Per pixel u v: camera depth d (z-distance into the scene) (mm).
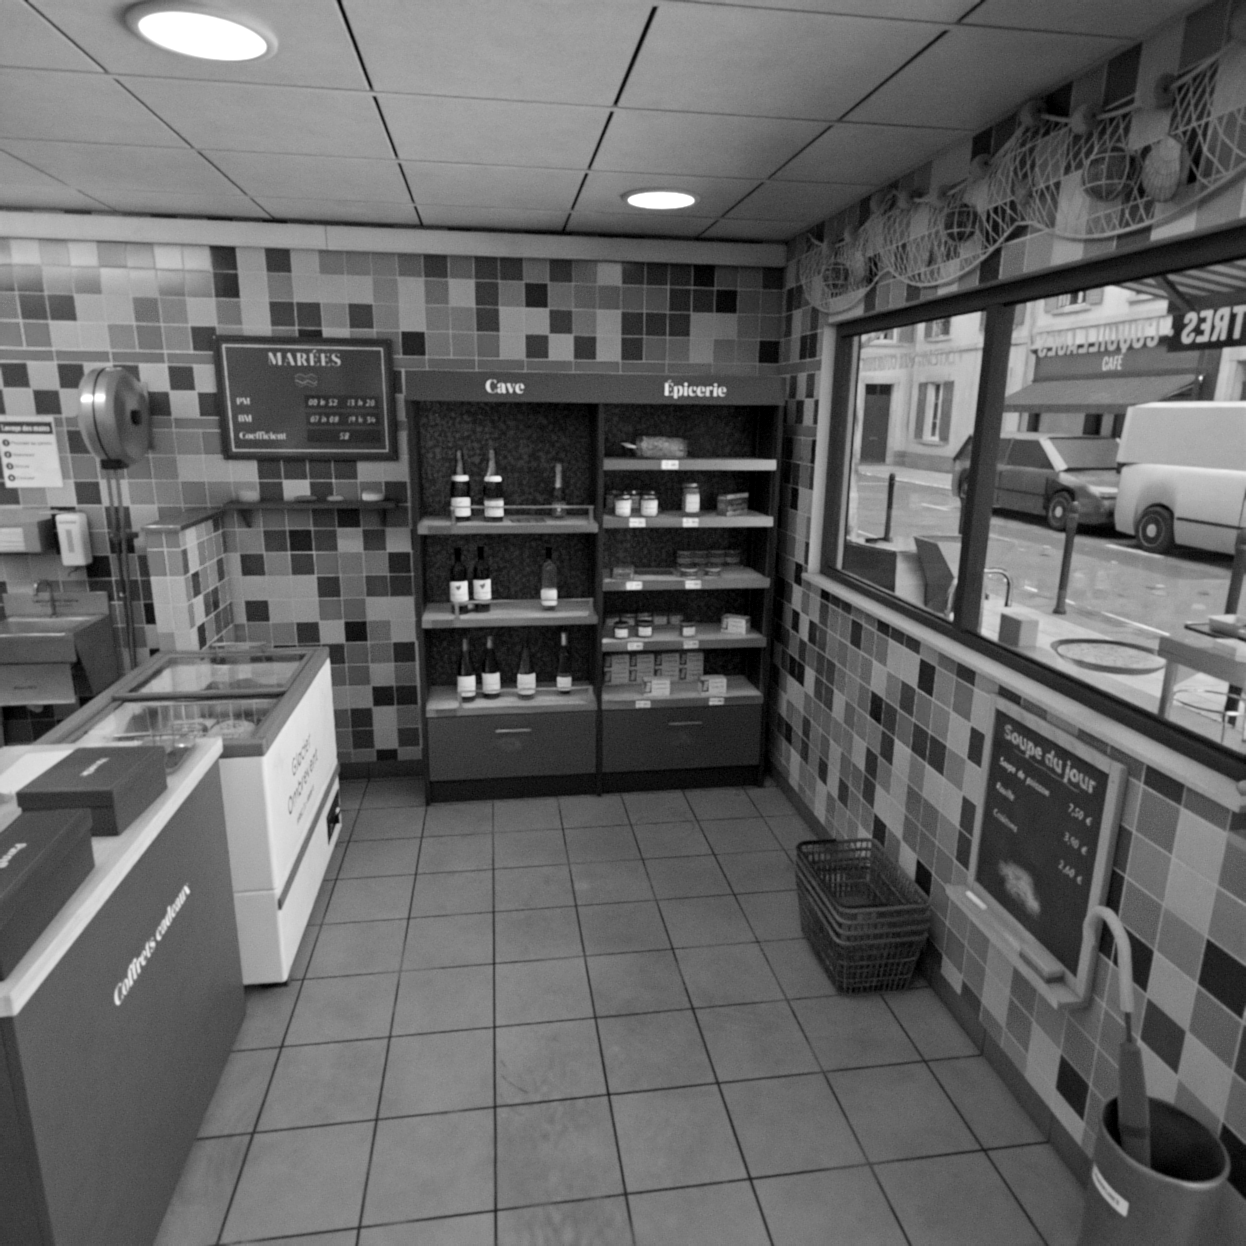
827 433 3558
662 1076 2344
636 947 2904
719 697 3994
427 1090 2286
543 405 3878
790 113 2214
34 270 3468
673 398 3617
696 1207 1960
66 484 3677
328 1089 2285
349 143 2513
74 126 2395
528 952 2870
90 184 3024
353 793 4033
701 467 3718
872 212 2996
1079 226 1918
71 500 3695
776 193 3027
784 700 4038
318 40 1808
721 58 1875
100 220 3421
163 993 1944
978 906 2349
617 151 2557
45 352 3545
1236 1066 1591
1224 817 1603
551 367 3857
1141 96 1684
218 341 3621
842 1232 1905
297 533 3868
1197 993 1676
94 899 1605
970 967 2487
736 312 3920
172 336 3600
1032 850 2160
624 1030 2515
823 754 3570
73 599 3777
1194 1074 1688
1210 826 1635
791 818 3838
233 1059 2386
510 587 4058
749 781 4157
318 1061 2382
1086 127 1863
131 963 1781
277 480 3800
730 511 3874
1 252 3436
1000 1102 2270
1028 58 1857
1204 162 1612
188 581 3352
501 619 3749
